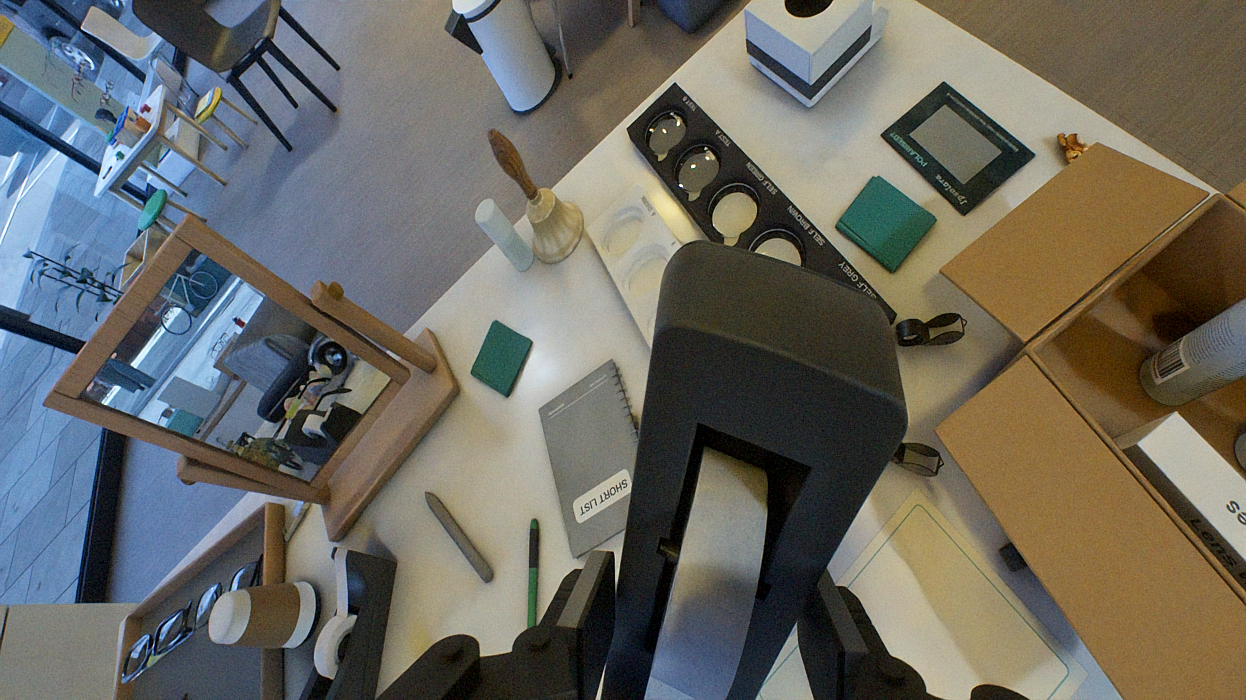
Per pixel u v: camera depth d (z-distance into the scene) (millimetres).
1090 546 248
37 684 1175
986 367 370
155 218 2559
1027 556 258
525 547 470
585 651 99
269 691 505
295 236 2355
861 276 415
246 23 2493
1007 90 440
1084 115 405
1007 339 370
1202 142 988
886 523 361
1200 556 229
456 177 1978
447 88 2261
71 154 2882
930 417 374
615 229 558
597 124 1753
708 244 117
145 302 351
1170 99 1042
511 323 577
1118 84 1099
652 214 527
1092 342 344
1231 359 256
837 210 466
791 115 526
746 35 540
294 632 506
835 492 89
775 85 549
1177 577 230
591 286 550
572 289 559
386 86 2524
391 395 533
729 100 567
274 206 2568
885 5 529
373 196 2186
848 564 361
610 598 127
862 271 435
